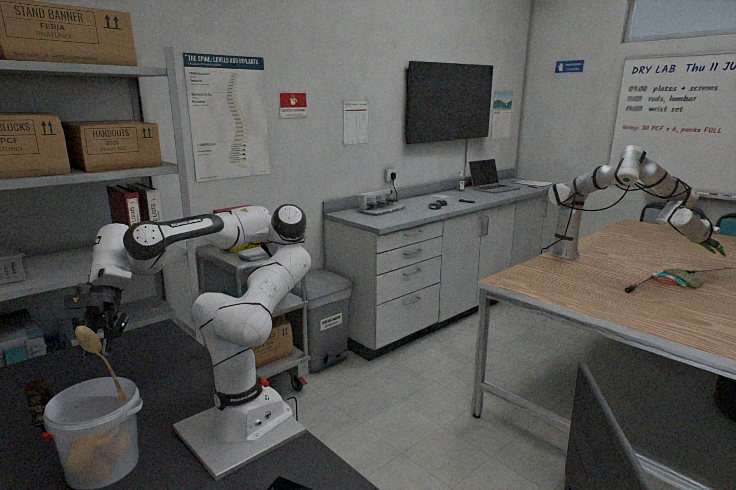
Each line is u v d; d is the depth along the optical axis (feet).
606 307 7.297
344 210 11.311
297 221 4.793
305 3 9.660
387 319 10.610
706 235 8.316
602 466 5.848
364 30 10.740
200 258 9.047
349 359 10.923
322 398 9.532
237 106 9.161
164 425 4.831
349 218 10.583
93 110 7.651
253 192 9.770
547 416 7.883
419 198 12.630
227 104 9.026
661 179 8.130
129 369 5.804
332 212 11.116
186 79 8.456
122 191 7.330
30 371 5.782
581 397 6.709
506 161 15.480
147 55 7.989
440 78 12.289
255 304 4.241
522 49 14.756
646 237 10.847
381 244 9.989
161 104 8.282
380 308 10.384
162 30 8.060
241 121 9.275
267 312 4.280
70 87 7.397
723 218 11.970
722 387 9.138
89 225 7.951
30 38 5.896
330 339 10.441
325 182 10.908
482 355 8.585
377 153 11.761
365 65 10.960
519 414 9.089
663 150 12.762
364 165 11.567
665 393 9.782
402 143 12.250
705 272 8.745
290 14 9.496
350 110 10.934
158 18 7.985
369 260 10.162
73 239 7.844
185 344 6.371
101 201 7.991
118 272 4.166
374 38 10.968
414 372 10.422
